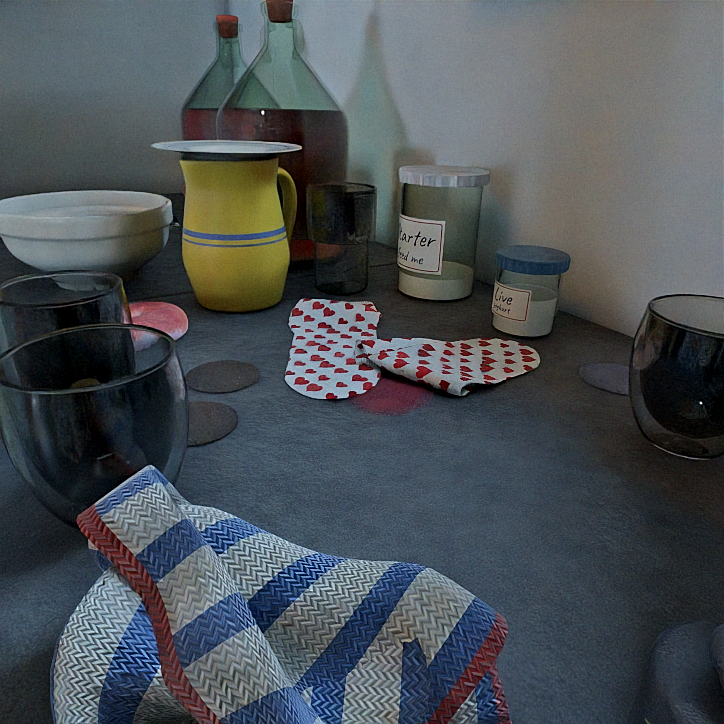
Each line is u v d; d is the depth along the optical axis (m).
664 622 0.247
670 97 0.483
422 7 0.717
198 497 0.315
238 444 0.364
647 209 0.519
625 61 0.509
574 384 0.455
